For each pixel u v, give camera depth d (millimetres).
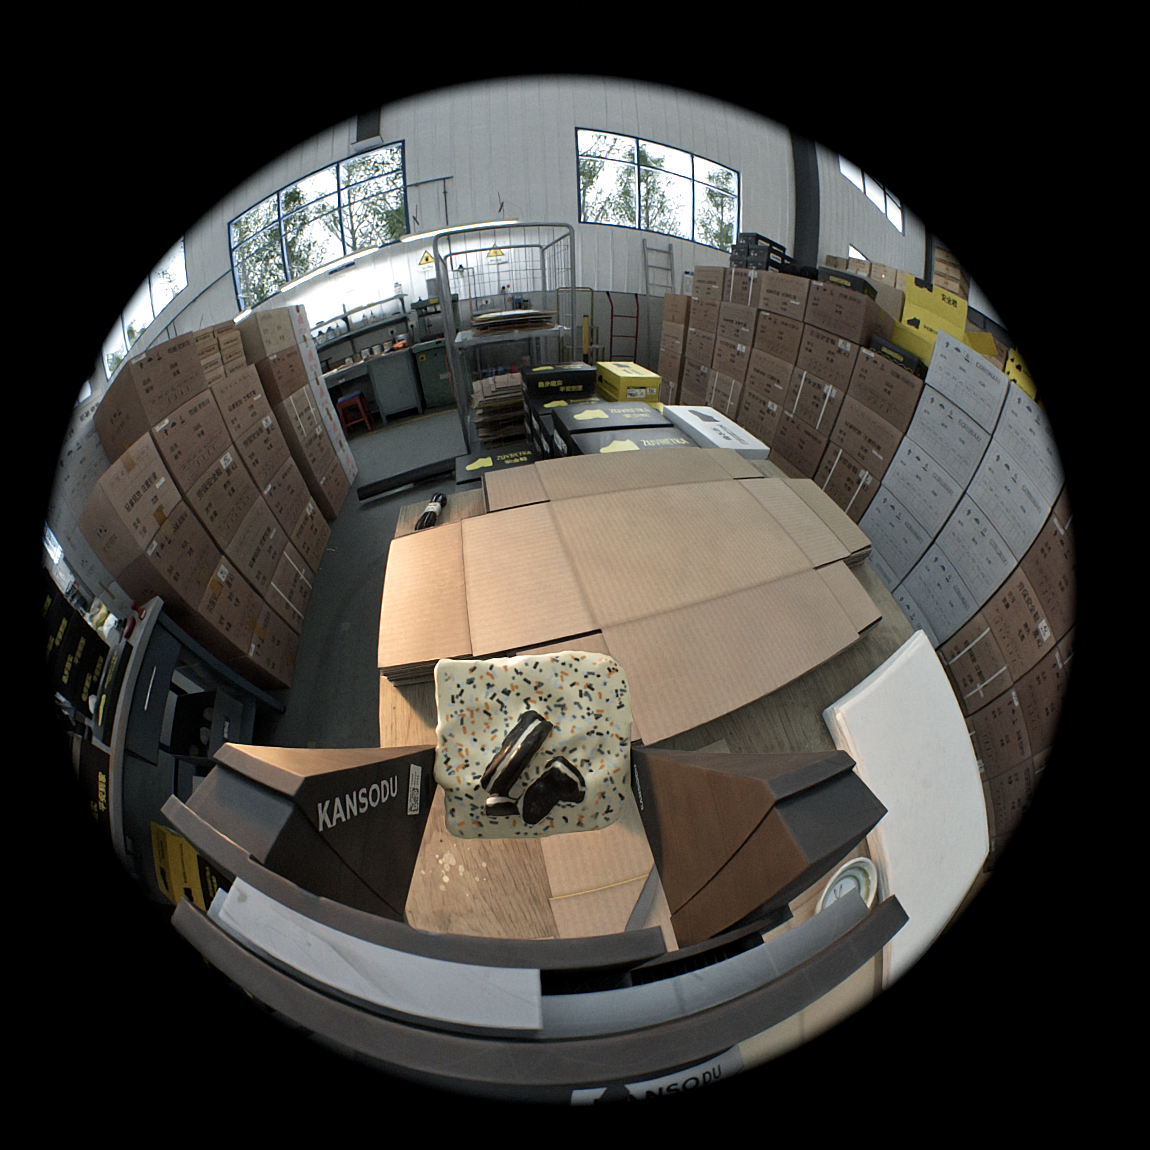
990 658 401
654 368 3724
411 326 2564
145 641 339
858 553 369
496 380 1782
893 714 221
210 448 639
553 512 412
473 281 2373
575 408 900
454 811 97
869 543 378
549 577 343
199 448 574
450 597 330
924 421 598
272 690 1067
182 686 980
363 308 2055
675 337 2239
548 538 381
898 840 123
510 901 179
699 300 1697
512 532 390
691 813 64
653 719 246
